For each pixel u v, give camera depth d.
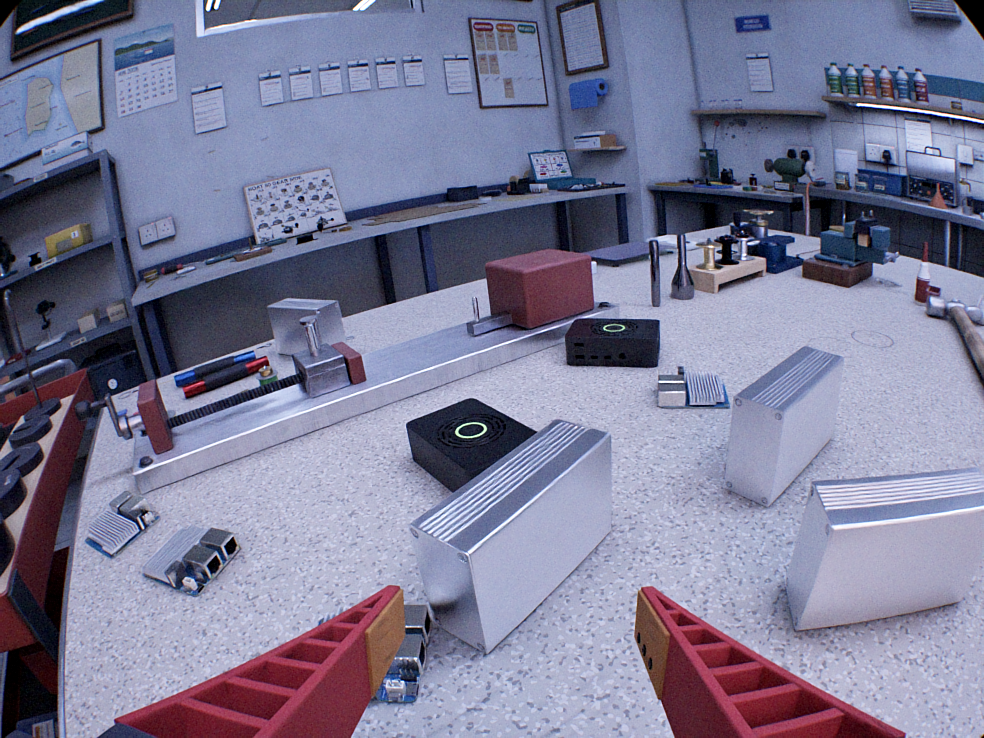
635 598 0.262
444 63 2.525
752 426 0.302
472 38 2.535
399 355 0.578
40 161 1.587
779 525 0.290
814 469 0.332
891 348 0.495
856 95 1.826
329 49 2.188
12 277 1.439
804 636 0.211
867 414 0.383
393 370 0.540
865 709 0.159
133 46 1.651
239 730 0.070
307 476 0.414
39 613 0.266
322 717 0.088
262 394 0.493
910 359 0.463
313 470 0.421
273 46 2.037
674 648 0.110
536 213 3.121
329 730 0.091
